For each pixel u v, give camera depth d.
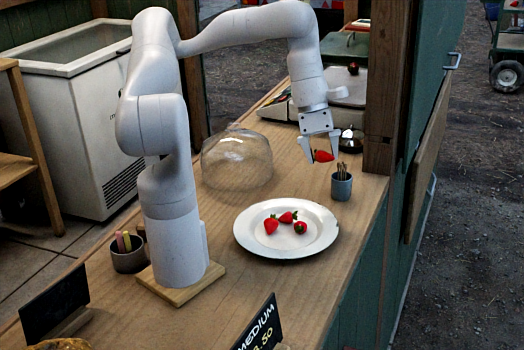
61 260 2.447
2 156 2.483
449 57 1.957
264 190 1.193
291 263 0.964
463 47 5.188
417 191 1.586
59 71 2.253
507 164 3.096
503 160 3.141
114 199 2.675
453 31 1.930
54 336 0.799
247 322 0.839
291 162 1.306
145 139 0.753
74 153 2.463
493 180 2.948
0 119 2.556
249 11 1.039
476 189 2.868
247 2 5.517
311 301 0.875
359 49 1.813
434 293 2.170
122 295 0.905
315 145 1.384
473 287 2.193
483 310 2.076
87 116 2.396
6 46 2.639
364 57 1.745
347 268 0.946
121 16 3.166
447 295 2.157
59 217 2.567
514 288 2.179
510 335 1.958
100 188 2.563
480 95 4.066
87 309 0.847
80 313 0.839
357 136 1.330
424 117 1.456
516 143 3.330
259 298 0.886
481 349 1.906
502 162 3.119
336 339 0.930
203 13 6.929
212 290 0.908
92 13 3.151
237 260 0.977
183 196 0.819
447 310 2.083
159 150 0.772
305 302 0.874
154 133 0.751
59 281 0.789
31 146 2.356
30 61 2.366
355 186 1.194
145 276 0.926
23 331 0.840
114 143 2.606
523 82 3.982
